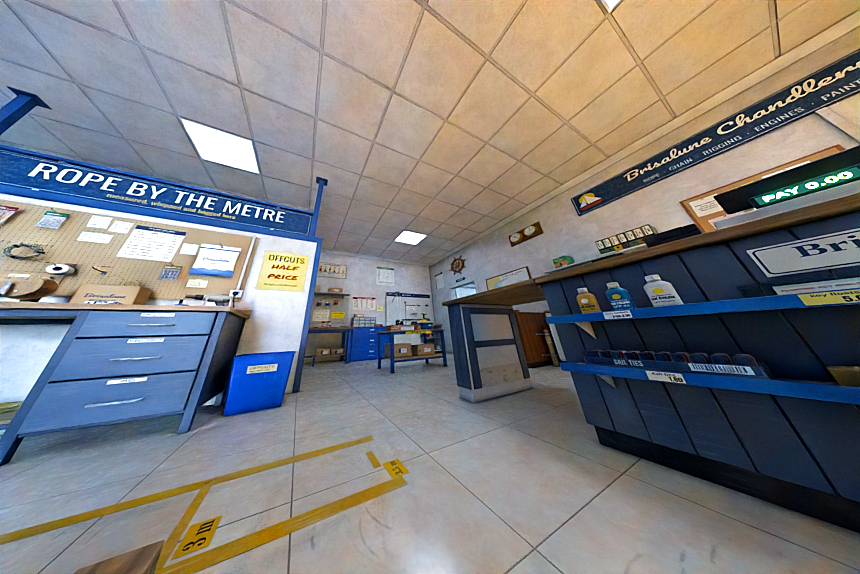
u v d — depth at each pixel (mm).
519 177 2984
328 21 1442
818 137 1597
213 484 680
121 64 1617
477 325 1642
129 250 1683
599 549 432
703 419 600
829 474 453
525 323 2778
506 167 2792
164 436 1057
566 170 2889
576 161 2740
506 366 1612
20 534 524
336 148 2409
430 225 4194
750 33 1592
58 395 952
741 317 571
